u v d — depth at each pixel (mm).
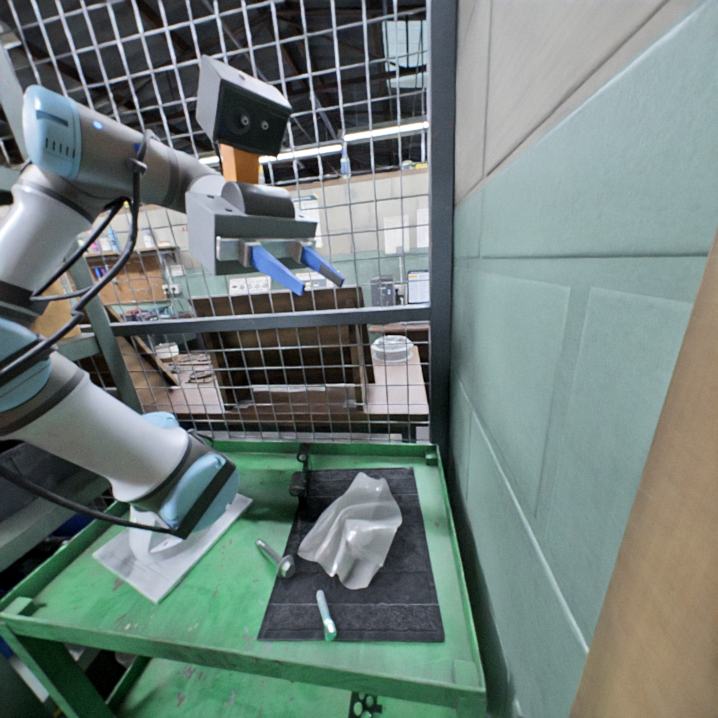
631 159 114
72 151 226
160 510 316
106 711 459
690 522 77
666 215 100
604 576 138
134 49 2922
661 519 86
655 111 102
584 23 139
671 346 100
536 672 218
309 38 3249
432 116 437
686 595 79
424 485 527
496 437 300
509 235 243
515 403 245
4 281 266
